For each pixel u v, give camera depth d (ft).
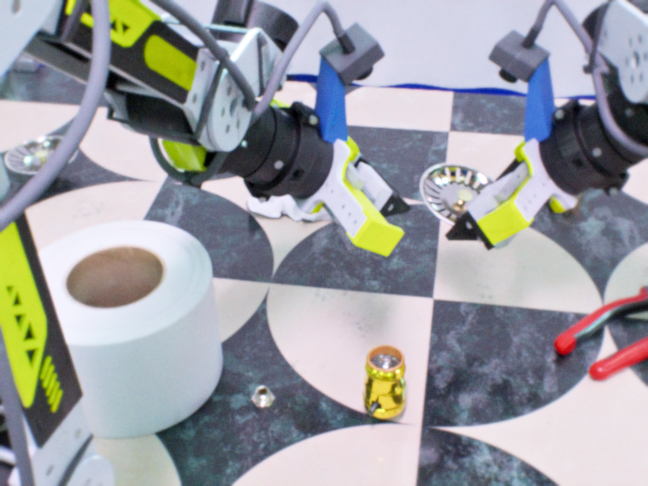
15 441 1.281
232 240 2.981
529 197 2.116
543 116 2.193
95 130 3.586
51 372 1.387
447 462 2.227
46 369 1.372
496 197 2.127
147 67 1.455
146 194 3.210
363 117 3.641
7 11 1.115
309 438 2.295
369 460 2.235
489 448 2.261
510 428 2.312
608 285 2.768
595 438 2.282
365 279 2.807
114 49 1.355
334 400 2.399
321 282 2.799
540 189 2.161
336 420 2.342
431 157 3.386
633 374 2.461
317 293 2.756
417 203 3.141
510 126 3.566
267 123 2.000
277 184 2.066
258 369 2.496
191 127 1.770
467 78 3.808
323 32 3.807
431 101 3.743
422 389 2.427
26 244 1.262
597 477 2.184
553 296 2.729
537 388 2.424
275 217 3.084
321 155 2.100
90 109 1.143
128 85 1.688
